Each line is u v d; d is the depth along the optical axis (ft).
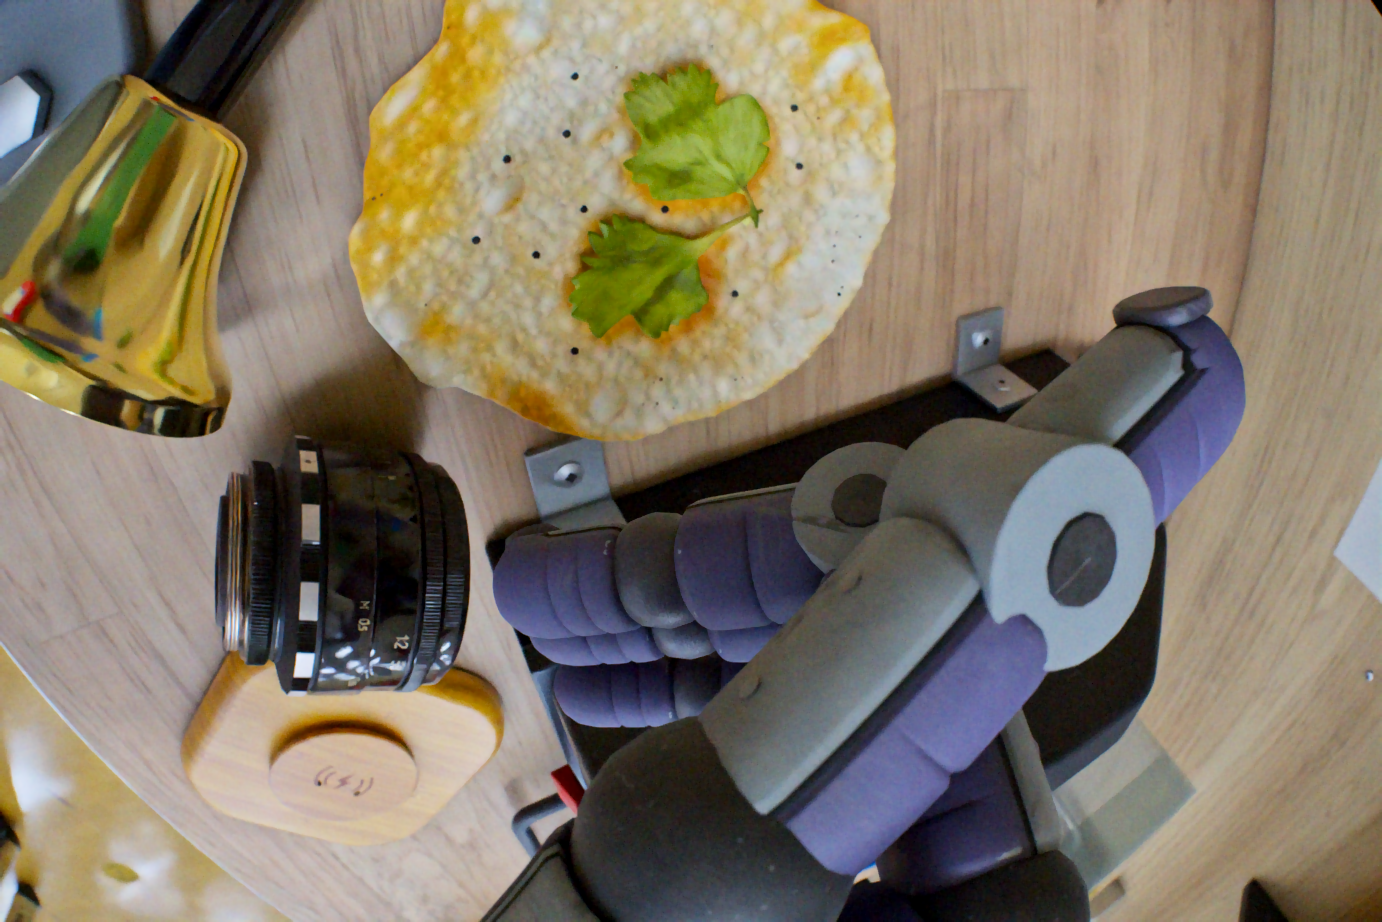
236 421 0.556
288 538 0.472
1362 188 0.753
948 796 0.204
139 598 0.592
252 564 0.452
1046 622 0.174
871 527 0.275
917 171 0.695
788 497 0.300
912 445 0.222
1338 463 0.985
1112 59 0.701
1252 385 1.156
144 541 0.567
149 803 0.731
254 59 0.331
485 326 0.593
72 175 0.264
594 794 0.192
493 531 0.732
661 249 0.621
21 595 0.521
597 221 0.593
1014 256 0.815
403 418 0.626
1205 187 0.907
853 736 0.170
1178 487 0.183
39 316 0.250
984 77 0.657
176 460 0.546
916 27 0.598
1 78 0.276
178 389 0.331
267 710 0.682
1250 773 1.321
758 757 0.176
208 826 0.795
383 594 0.490
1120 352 0.195
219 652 0.666
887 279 0.757
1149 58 0.721
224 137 0.330
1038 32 0.646
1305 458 1.066
